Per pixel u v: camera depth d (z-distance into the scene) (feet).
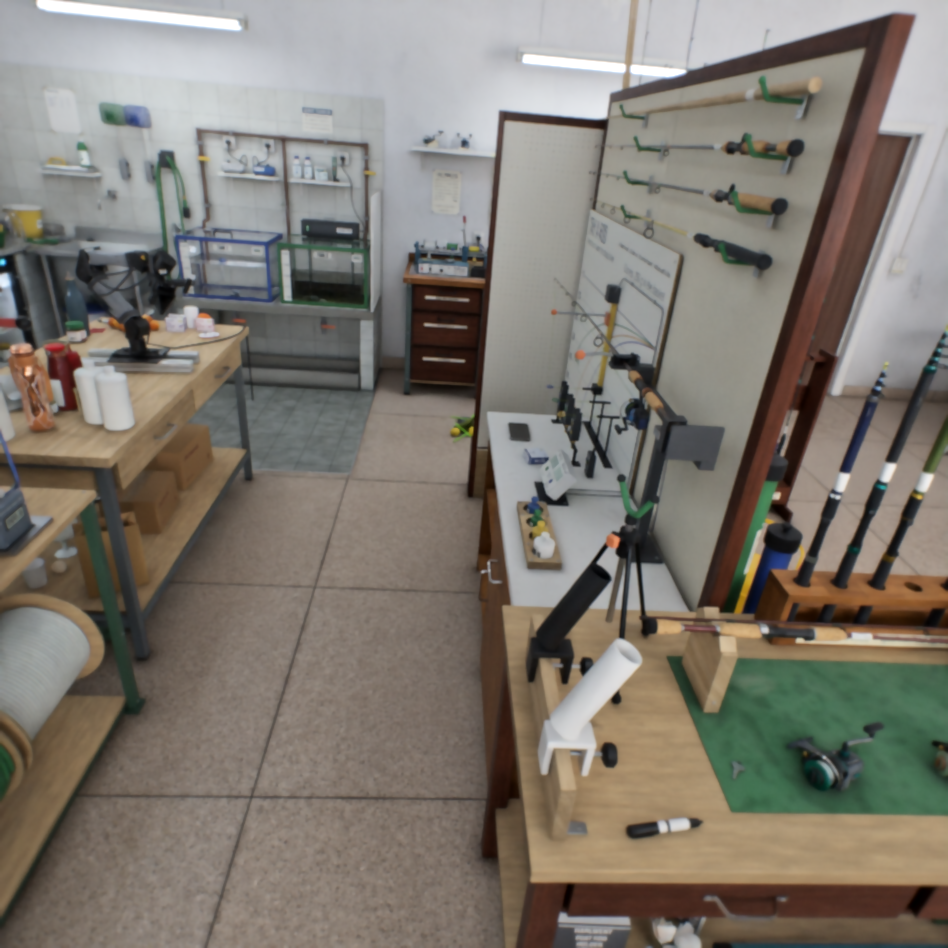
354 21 14.209
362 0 14.041
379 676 7.748
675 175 6.166
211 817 6.033
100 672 7.472
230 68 14.519
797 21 14.566
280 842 5.874
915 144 15.991
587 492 6.843
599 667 3.024
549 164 9.259
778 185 4.239
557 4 14.223
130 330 8.290
